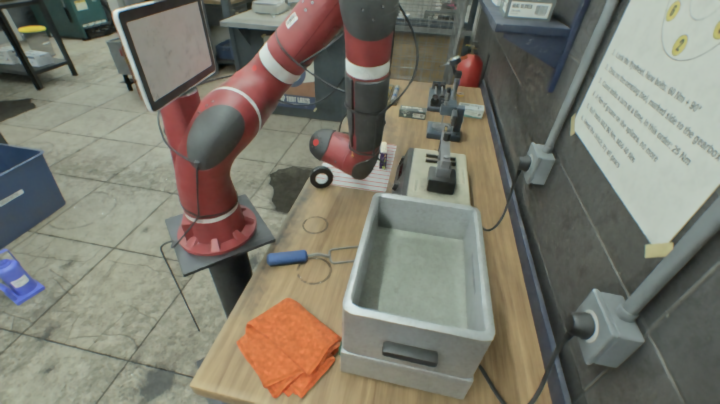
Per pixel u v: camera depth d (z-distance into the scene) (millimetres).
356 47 608
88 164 2856
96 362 1562
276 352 678
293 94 3552
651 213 492
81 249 2104
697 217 416
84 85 4266
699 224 384
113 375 1519
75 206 2424
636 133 554
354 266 601
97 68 4790
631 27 614
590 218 652
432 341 530
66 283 1901
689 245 397
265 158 3016
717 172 397
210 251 864
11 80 4327
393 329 532
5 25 3669
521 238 936
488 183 1216
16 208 2116
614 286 550
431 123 1532
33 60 4134
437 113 1691
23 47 5494
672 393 412
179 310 1788
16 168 2069
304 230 995
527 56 1233
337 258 913
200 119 692
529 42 886
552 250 790
